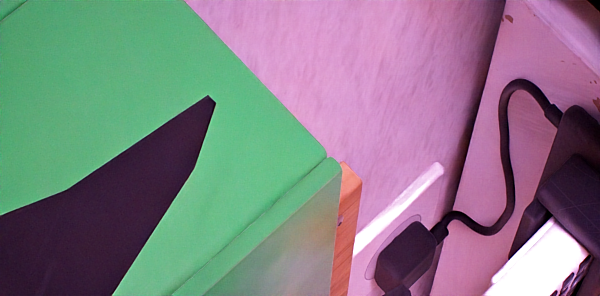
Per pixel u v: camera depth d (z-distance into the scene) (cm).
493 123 71.5
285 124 33.3
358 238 74.5
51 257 11.9
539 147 68.9
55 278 11.8
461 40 67.0
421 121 70.5
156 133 14.8
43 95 33.5
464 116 76.0
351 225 67.1
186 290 31.1
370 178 70.2
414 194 76.0
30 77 33.7
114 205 13.3
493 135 72.2
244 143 33.0
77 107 33.4
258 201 32.3
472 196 78.5
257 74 51.2
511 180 72.7
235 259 31.5
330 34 54.0
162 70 34.0
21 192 32.1
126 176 13.8
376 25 57.1
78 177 32.4
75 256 12.2
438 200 83.6
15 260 11.5
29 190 32.2
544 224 62.6
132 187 13.7
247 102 33.6
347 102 60.5
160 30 34.6
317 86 56.6
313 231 34.1
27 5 34.8
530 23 62.9
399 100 65.7
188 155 15.1
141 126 33.2
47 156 32.6
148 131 33.1
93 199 13.0
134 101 33.5
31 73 33.8
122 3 34.9
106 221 13.0
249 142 33.0
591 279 63.0
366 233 74.7
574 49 61.3
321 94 57.5
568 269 61.3
